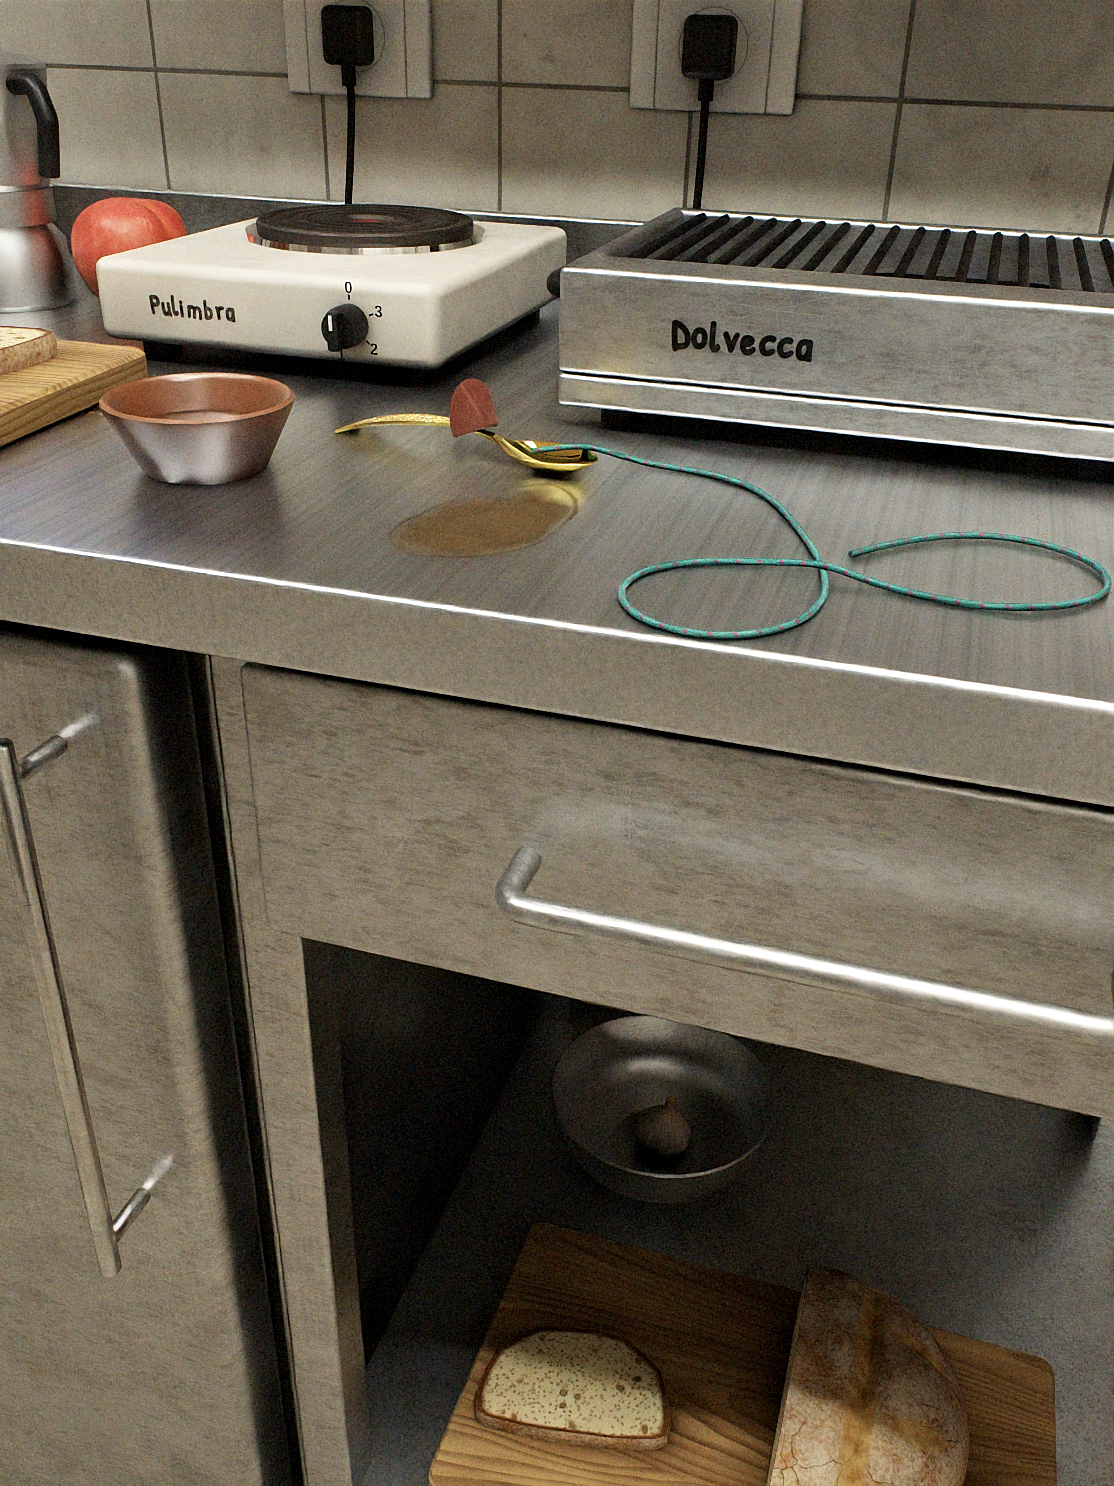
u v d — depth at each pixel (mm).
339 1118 761
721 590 523
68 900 661
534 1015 1433
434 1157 1147
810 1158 1187
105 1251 722
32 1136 767
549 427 721
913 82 914
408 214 919
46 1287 839
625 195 1008
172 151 1102
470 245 872
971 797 482
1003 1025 475
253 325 791
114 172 1126
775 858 520
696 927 547
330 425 715
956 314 632
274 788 582
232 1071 741
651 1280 1051
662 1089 1237
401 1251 1101
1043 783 462
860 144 942
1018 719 454
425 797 559
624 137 988
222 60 1054
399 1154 1053
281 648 536
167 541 556
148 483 622
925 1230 1120
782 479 649
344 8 976
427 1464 931
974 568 549
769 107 941
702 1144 1191
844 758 481
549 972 583
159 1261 787
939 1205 1144
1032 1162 1189
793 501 620
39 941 617
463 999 1152
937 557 560
